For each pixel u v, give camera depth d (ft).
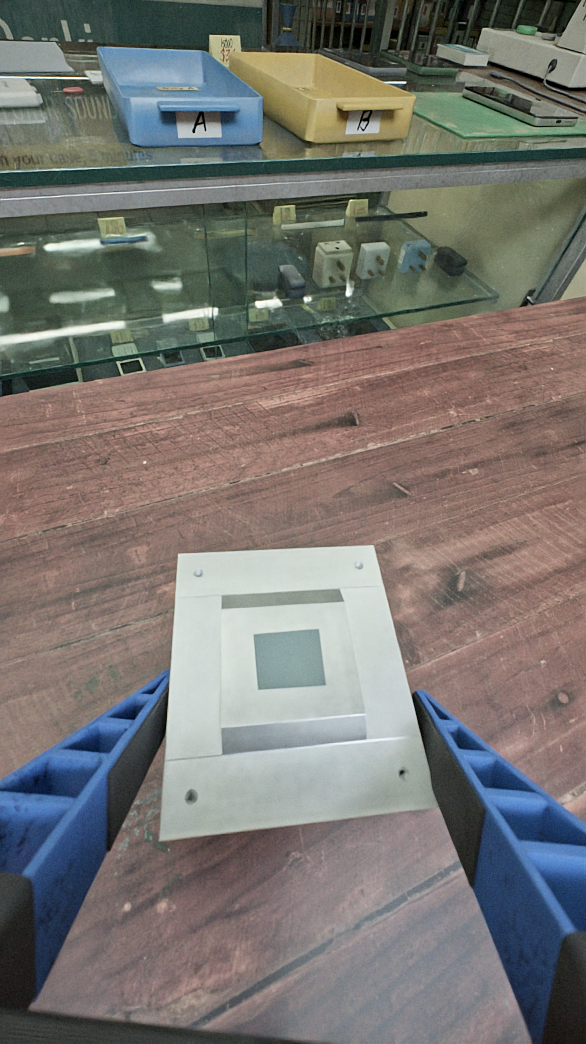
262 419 0.982
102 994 0.443
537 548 0.820
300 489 0.866
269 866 0.513
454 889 0.513
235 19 7.037
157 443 0.913
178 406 0.988
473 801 0.318
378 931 0.486
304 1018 0.443
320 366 1.119
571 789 0.584
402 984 0.463
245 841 0.526
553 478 0.935
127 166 1.062
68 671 0.628
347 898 0.501
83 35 6.563
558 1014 0.216
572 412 1.078
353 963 0.470
